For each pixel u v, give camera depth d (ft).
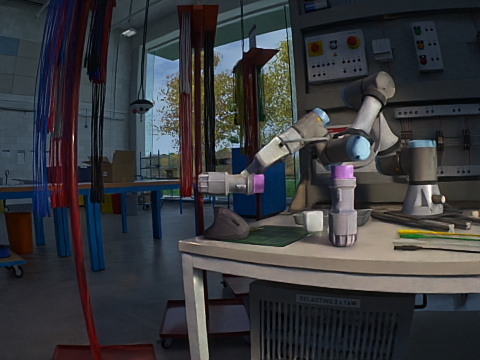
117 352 4.218
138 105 14.209
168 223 20.331
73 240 3.437
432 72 3.473
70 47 3.587
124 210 16.695
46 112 2.716
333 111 4.253
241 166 22.183
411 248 1.765
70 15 3.509
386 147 2.983
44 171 2.636
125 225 16.693
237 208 22.395
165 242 14.362
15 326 4.772
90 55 3.509
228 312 6.058
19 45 25.460
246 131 7.657
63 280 8.153
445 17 3.282
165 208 29.980
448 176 3.414
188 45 5.060
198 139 5.738
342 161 2.623
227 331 5.201
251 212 21.789
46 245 12.545
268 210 21.822
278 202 23.058
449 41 3.295
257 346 2.640
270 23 34.601
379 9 3.636
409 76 3.652
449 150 3.401
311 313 2.633
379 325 2.112
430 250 1.715
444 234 2.082
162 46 38.771
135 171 37.885
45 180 2.711
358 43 3.855
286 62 93.703
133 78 38.298
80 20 3.453
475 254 1.455
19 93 26.124
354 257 1.785
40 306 6.044
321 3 4.147
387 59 3.695
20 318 5.187
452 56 3.295
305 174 4.390
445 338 3.198
